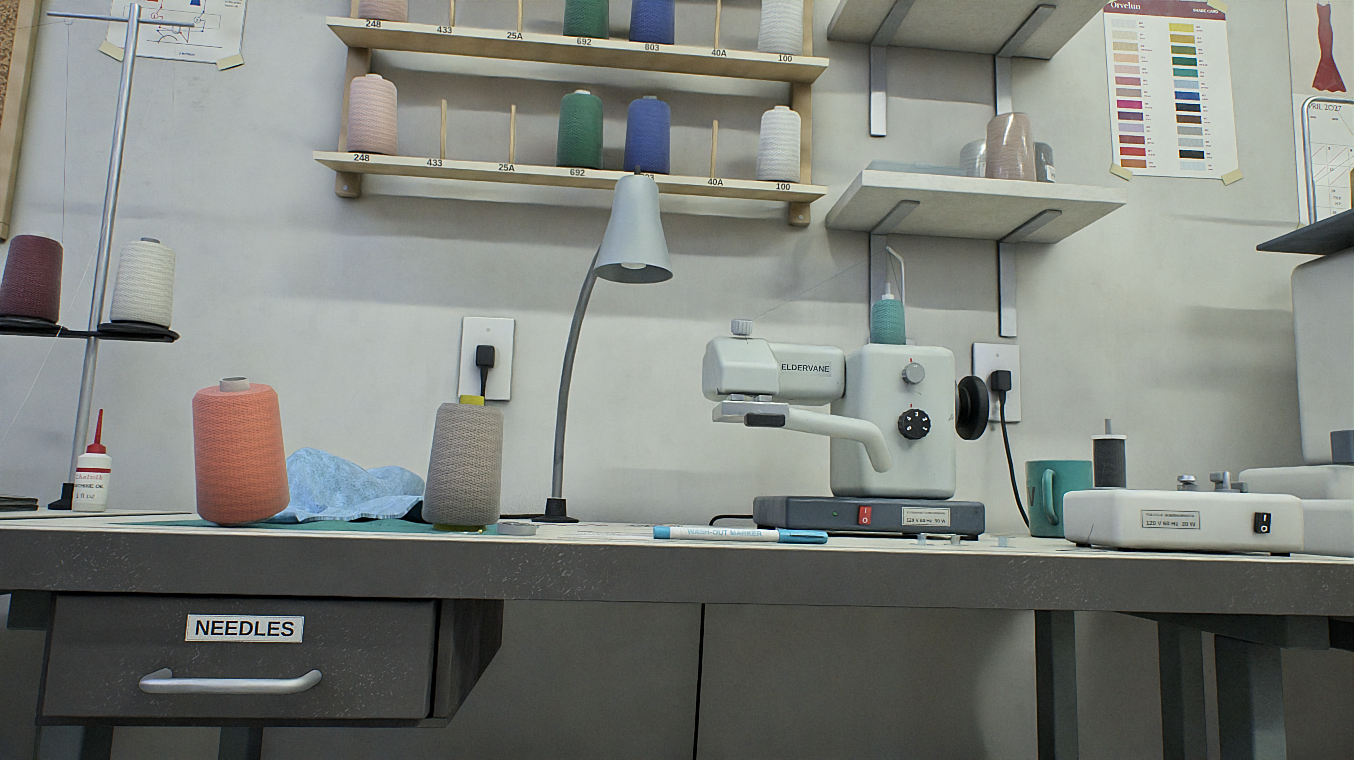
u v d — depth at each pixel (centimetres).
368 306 118.2
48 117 117.1
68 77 118.1
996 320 127.5
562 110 114.6
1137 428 127.6
